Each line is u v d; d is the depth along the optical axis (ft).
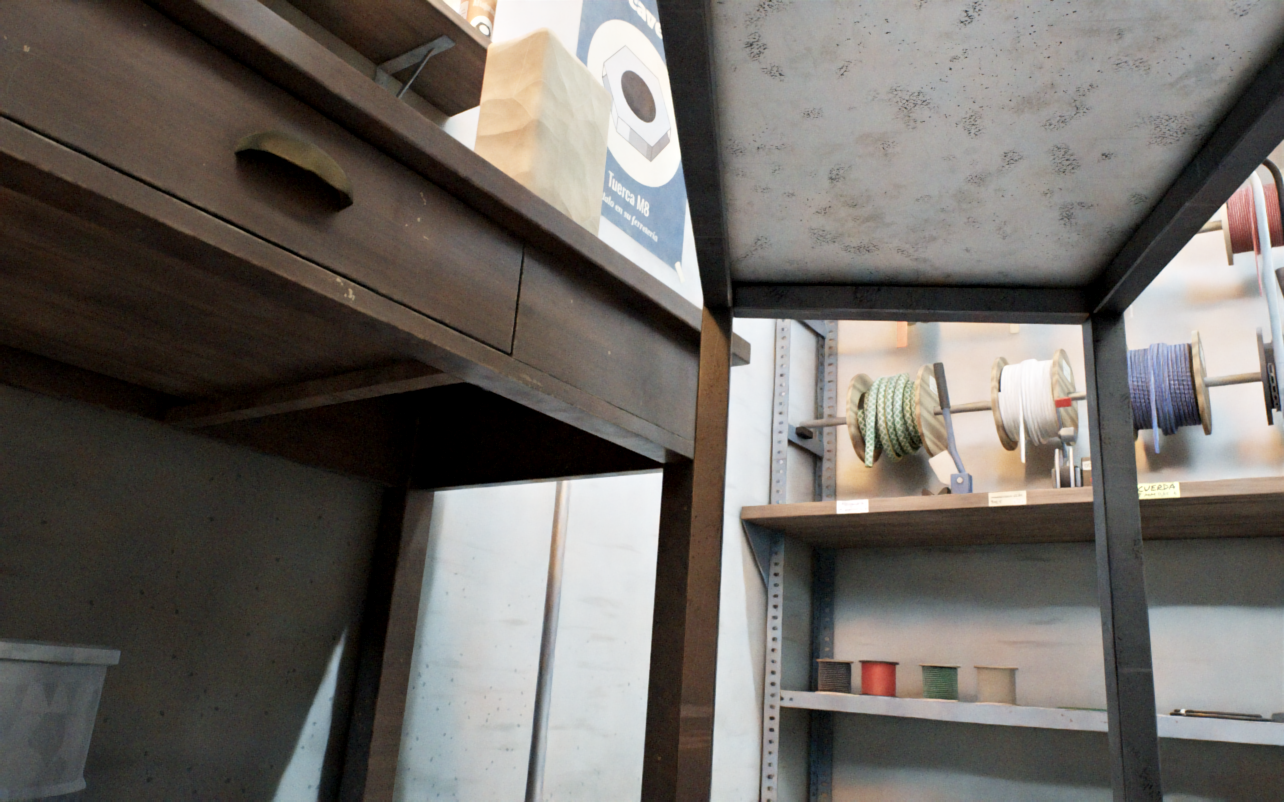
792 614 7.688
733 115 2.094
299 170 2.104
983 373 7.846
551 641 4.162
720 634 6.715
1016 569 7.270
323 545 4.059
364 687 4.016
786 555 7.712
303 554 3.973
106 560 3.315
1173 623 6.583
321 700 3.968
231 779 3.606
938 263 2.715
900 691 7.509
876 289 2.870
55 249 2.197
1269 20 1.703
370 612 4.125
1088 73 1.876
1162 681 6.524
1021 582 7.223
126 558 3.372
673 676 3.185
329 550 4.081
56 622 3.161
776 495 7.508
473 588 4.763
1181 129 2.030
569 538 5.436
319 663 3.979
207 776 3.530
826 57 1.884
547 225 2.681
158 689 3.414
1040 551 7.207
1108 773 6.554
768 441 7.661
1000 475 7.536
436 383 2.709
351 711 4.020
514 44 3.019
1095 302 2.744
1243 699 6.238
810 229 2.573
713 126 1.987
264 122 2.042
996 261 2.678
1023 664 7.055
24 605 3.088
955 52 1.844
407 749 4.313
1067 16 1.728
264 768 3.722
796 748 7.496
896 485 8.003
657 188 6.641
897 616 7.689
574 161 3.037
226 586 3.672
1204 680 6.389
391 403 4.289
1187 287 7.137
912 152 2.184
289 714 3.838
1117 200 2.322
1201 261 7.132
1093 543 7.013
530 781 3.996
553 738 5.142
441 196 2.463
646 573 6.037
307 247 2.100
